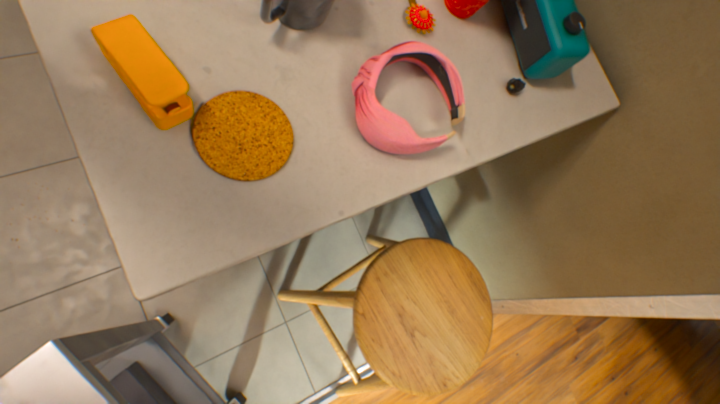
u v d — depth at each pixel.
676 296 0.687
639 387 1.470
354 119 0.474
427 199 1.252
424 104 0.514
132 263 0.362
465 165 0.514
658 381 1.507
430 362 0.745
